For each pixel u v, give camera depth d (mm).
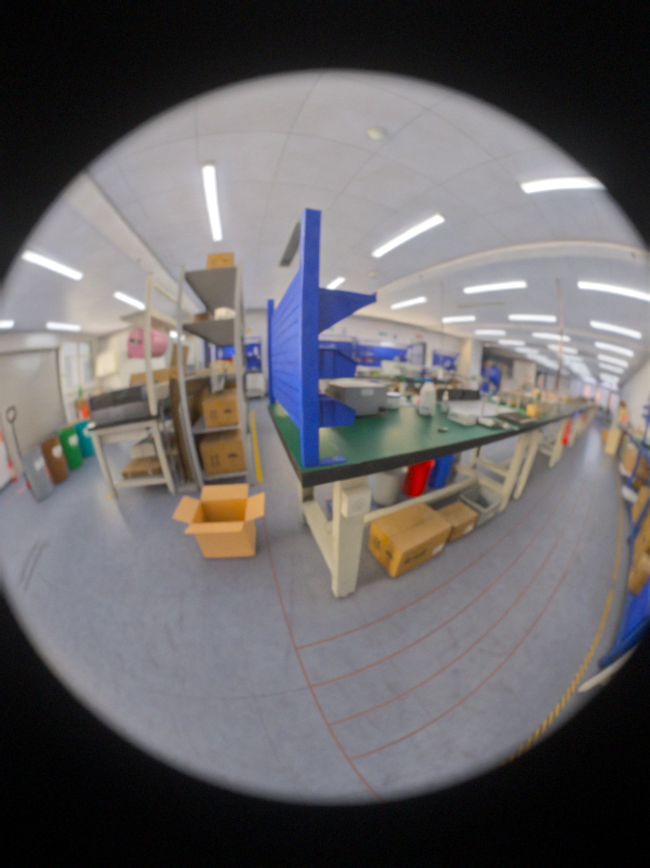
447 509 1314
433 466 1772
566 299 1737
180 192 682
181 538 1150
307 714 341
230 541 1053
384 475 1511
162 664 376
